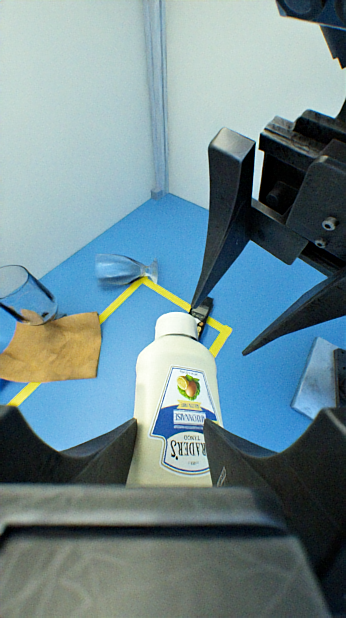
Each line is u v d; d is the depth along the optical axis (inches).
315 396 17.15
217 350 19.85
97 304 22.43
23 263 21.70
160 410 5.09
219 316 21.88
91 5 15.87
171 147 28.43
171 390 5.49
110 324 21.16
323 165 2.86
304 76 17.04
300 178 4.33
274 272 25.34
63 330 20.17
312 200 3.53
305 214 3.95
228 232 4.80
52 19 14.56
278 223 4.88
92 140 21.14
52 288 23.48
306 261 5.95
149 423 4.86
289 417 16.90
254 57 17.94
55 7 14.39
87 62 17.48
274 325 5.16
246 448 2.87
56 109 17.36
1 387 17.58
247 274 25.09
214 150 3.53
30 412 16.78
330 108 17.42
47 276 24.40
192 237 28.54
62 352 19.39
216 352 19.74
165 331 6.92
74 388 17.81
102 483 2.79
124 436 3.82
